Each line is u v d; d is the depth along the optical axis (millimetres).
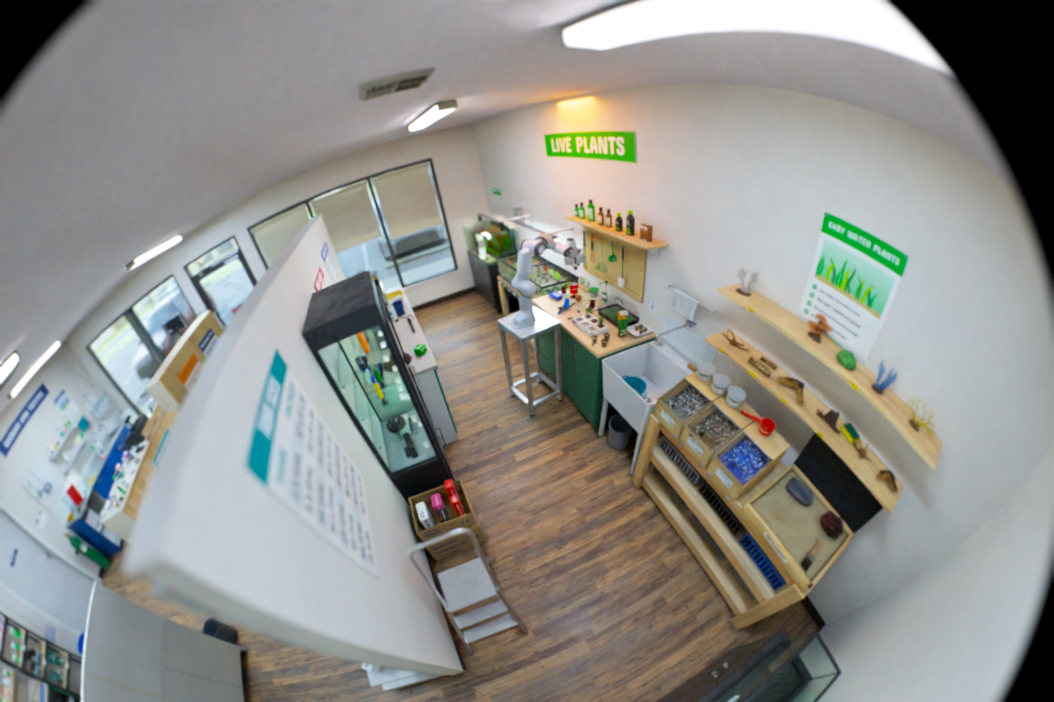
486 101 1820
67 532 2110
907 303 595
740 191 1196
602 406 2721
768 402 1625
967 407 389
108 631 901
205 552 441
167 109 273
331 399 1610
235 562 512
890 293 663
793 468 1462
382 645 974
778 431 1605
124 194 503
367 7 267
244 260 3783
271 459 810
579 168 2336
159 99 221
